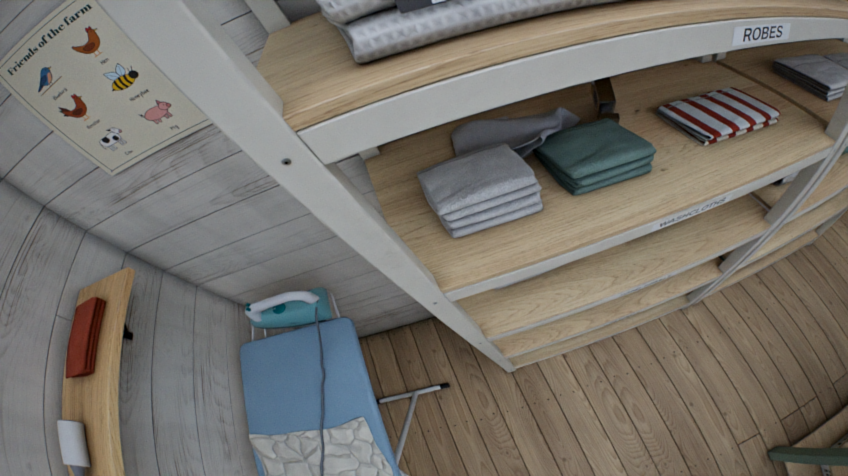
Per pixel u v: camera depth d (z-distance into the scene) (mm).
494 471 1221
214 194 760
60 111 451
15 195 530
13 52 302
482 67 211
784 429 902
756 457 875
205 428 743
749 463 870
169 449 596
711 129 507
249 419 807
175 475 551
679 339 1360
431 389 1525
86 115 483
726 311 1357
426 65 203
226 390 910
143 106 518
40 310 505
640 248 823
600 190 527
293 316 940
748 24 197
